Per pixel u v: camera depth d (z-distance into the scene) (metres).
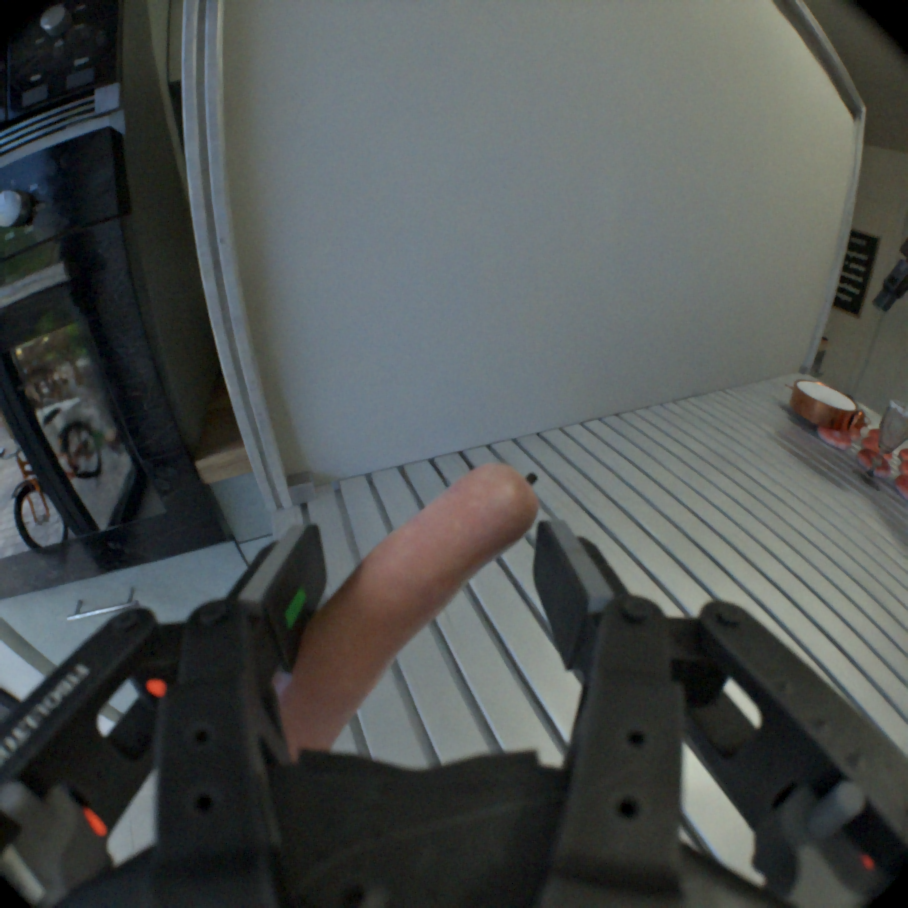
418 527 0.094
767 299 0.641
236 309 0.277
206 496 0.475
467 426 0.490
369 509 0.411
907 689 0.163
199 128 0.184
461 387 0.453
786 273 0.627
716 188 0.425
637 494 0.443
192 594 0.574
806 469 0.475
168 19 0.244
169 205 0.415
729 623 0.052
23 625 0.410
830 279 0.748
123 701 0.629
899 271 0.299
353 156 0.266
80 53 0.130
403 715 0.230
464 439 0.500
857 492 0.419
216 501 0.531
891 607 0.240
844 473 0.465
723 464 0.486
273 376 0.351
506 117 0.287
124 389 0.348
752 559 0.334
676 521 0.391
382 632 0.082
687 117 0.339
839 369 2.039
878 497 0.404
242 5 0.141
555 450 0.523
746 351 0.705
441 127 0.276
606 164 0.352
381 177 0.286
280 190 0.259
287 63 0.192
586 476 0.471
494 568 0.345
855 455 0.515
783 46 0.277
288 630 0.074
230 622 0.057
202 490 0.466
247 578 0.078
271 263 0.292
